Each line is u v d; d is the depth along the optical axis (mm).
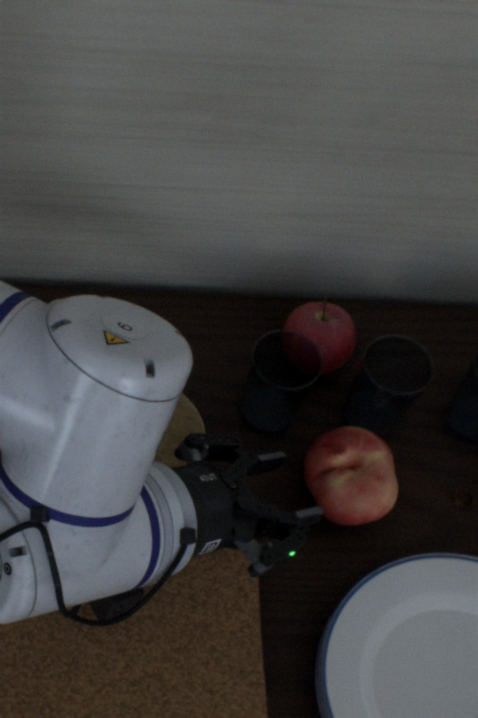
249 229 1062
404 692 922
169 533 778
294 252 1092
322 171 986
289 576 990
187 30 847
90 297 691
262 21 838
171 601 956
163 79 892
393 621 947
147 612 950
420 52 861
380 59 868
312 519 916
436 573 961
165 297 1132
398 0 817
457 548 1011
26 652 927
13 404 668
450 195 1011
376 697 918
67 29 849
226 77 889
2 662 922
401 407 1082
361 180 995
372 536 1013
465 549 1011
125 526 748
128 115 929
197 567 972
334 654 921
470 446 1065
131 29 847
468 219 1041
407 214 1036
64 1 825
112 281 1143
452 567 964
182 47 862
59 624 940
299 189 1008
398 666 932
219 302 1133
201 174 993
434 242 1073
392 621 947
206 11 830
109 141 958
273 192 1012
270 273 1125
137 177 999
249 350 1106
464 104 909
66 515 692
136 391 641
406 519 1023
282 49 861
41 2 826
